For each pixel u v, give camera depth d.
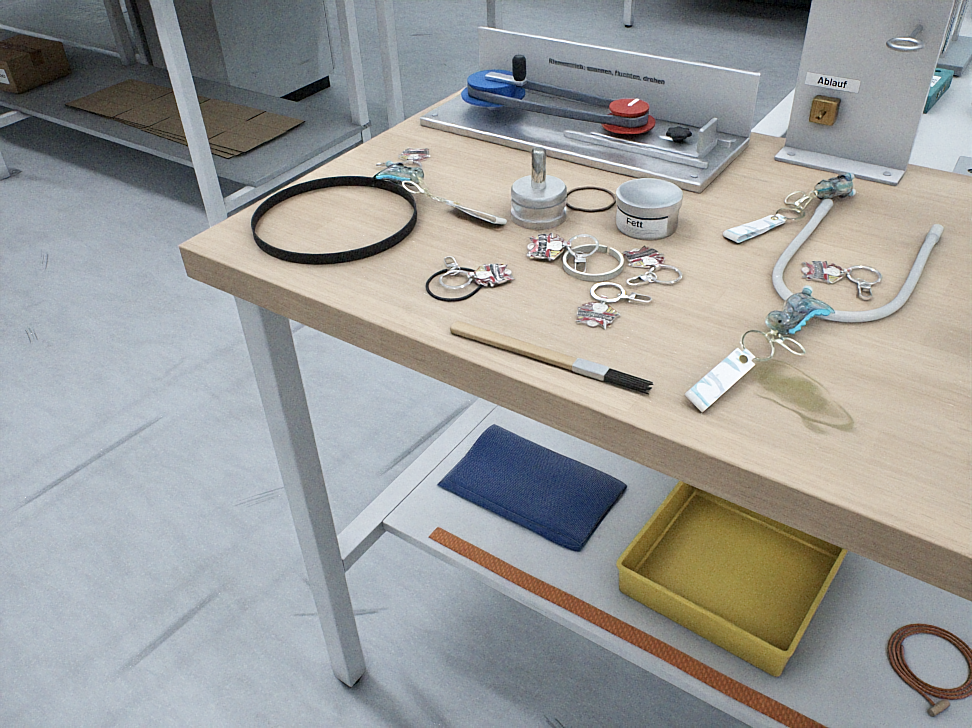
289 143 2.673
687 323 0.764
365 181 0.999
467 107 1.155
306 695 1.420
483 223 0.923
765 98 3.391
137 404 2.035
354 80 2.676
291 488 1.139
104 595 1.597
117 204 2.871
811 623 1.147
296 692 1.425
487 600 1.556
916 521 0.575
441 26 4.299
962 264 0.823
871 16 0.909
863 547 0.597
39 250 2.643
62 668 1.478
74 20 3.848
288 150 2.631
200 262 0.902
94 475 1.850
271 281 0.847
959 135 1.265
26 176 3.074
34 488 1.826
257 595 1.584
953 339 0.731
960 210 0.906
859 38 0.927
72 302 2.401
